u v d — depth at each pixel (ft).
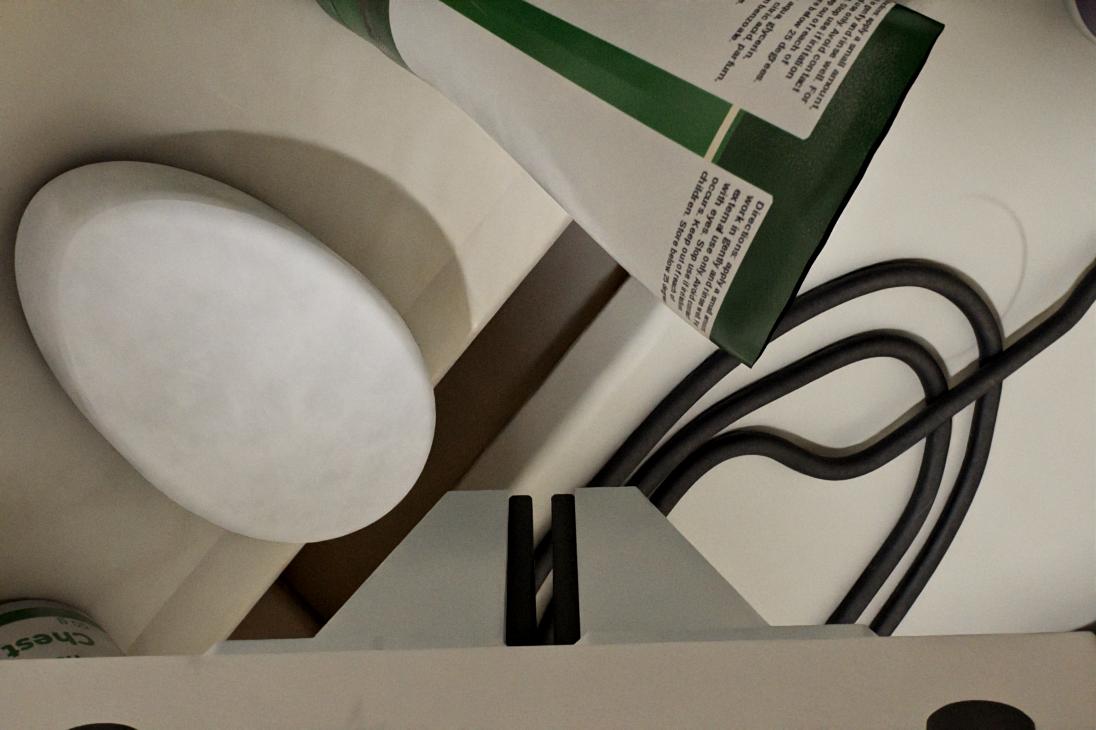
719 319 1.347
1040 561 2.285
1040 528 2.269
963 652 0.561
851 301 2.061
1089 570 2.320
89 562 1.746
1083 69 2.078
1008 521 2.246
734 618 0.673
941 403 2.110
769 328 1.322
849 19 1.333
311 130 1.694
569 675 0.556
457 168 1.758
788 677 0.552
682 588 0.697
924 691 0.544
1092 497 2.284
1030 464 2.231
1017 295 2.144
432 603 0.691
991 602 2.277
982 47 2.020
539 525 2.003
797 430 2.089
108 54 1.605
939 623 2.257
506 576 0.727
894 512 2.177
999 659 0.557
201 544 1.782
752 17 1.362
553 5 1.437
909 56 1.304
